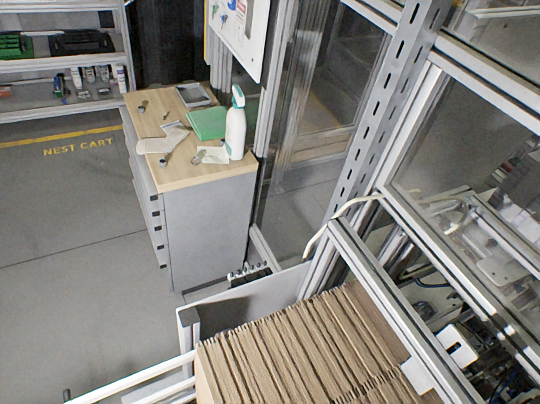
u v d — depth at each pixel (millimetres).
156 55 3034
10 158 2420
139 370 1629
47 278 1872
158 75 3168
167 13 2800
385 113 700
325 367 727
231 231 1668
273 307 1007
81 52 2403
